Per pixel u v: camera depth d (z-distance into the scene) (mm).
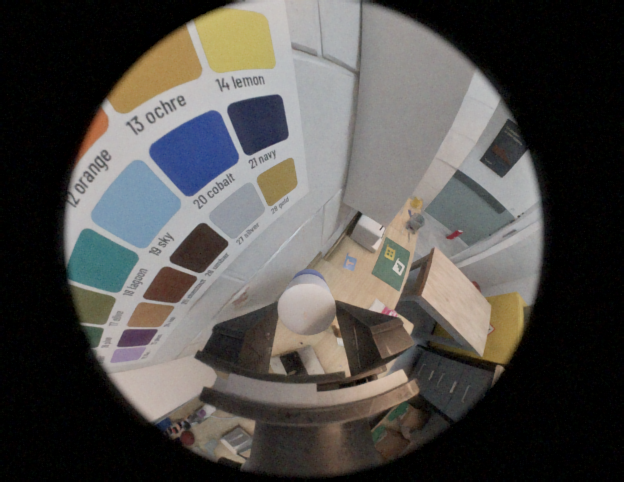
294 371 232
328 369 254
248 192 94
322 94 75
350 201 314
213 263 99
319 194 205
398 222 703
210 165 55
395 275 523
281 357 276
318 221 275
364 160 196
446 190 974
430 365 344
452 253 1064
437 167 485
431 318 745
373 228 521
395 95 71
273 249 187
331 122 113
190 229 65
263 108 54
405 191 173
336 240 647
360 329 58
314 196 195
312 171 151
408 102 67
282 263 247
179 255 64
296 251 271
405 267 532
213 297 123
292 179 127
